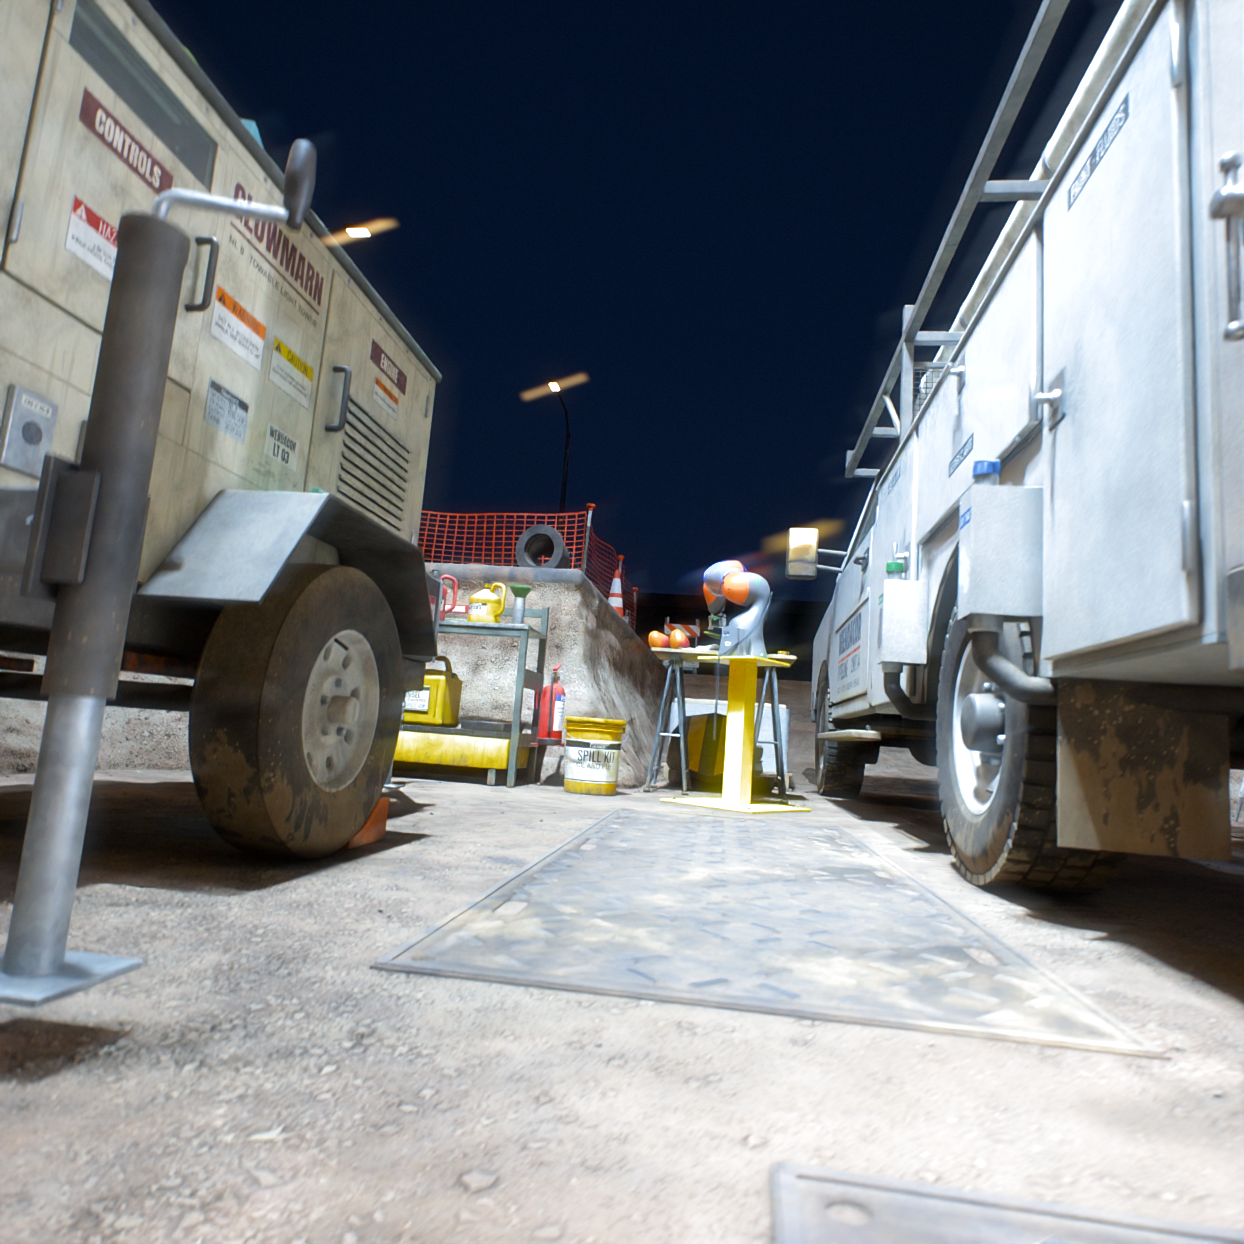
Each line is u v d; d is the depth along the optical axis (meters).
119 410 0.763
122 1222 0.483
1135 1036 0.942
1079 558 1.398
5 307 1.125
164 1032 0.765
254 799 1.498
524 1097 0.688
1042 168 2.640
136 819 2.095
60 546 0.737
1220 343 1.078
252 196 1.657
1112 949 1.429
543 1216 0.521
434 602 2.852
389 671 1.957
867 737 3.638
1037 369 1.680
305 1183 0.537
